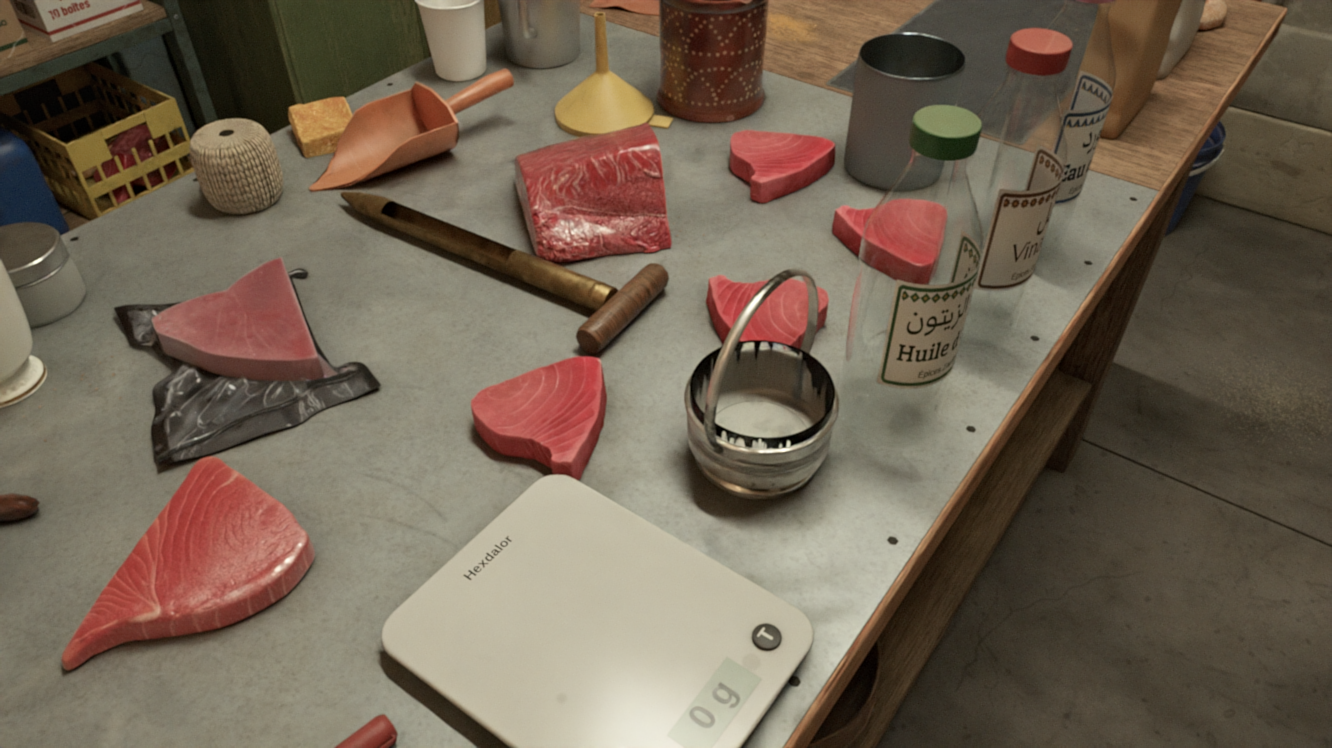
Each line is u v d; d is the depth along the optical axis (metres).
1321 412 1.951
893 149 0.965
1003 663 1.547
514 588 0.624
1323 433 1.910
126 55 2.515
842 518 0.688
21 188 2.066
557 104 1.113
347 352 0.818
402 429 0.753
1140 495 1.797
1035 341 0.826
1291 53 2.233
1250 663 1.548
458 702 0.568
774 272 0.897
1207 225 2.426
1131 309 1.599
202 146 0.925
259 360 0.775
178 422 0.752
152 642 0.618
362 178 0.994
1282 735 1.462
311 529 0.682
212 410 0.764
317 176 1.020
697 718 0.559
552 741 0.550
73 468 0.725
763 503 0.698
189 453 0.729
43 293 0.829
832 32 1.273
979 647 1.567
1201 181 2.493
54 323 0.846
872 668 1.266
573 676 0.579
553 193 0.906
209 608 0.612
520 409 0.734
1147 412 1.952
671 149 1.058
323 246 0.929
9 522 0.688
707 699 0.568
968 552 1.429
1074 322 0.847
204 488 0.680
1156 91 1.149
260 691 0.593
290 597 0.642
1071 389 1.679
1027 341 0.826
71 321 0.848
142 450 0.738
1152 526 1.745
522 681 0.577
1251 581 1.660
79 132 2.497
